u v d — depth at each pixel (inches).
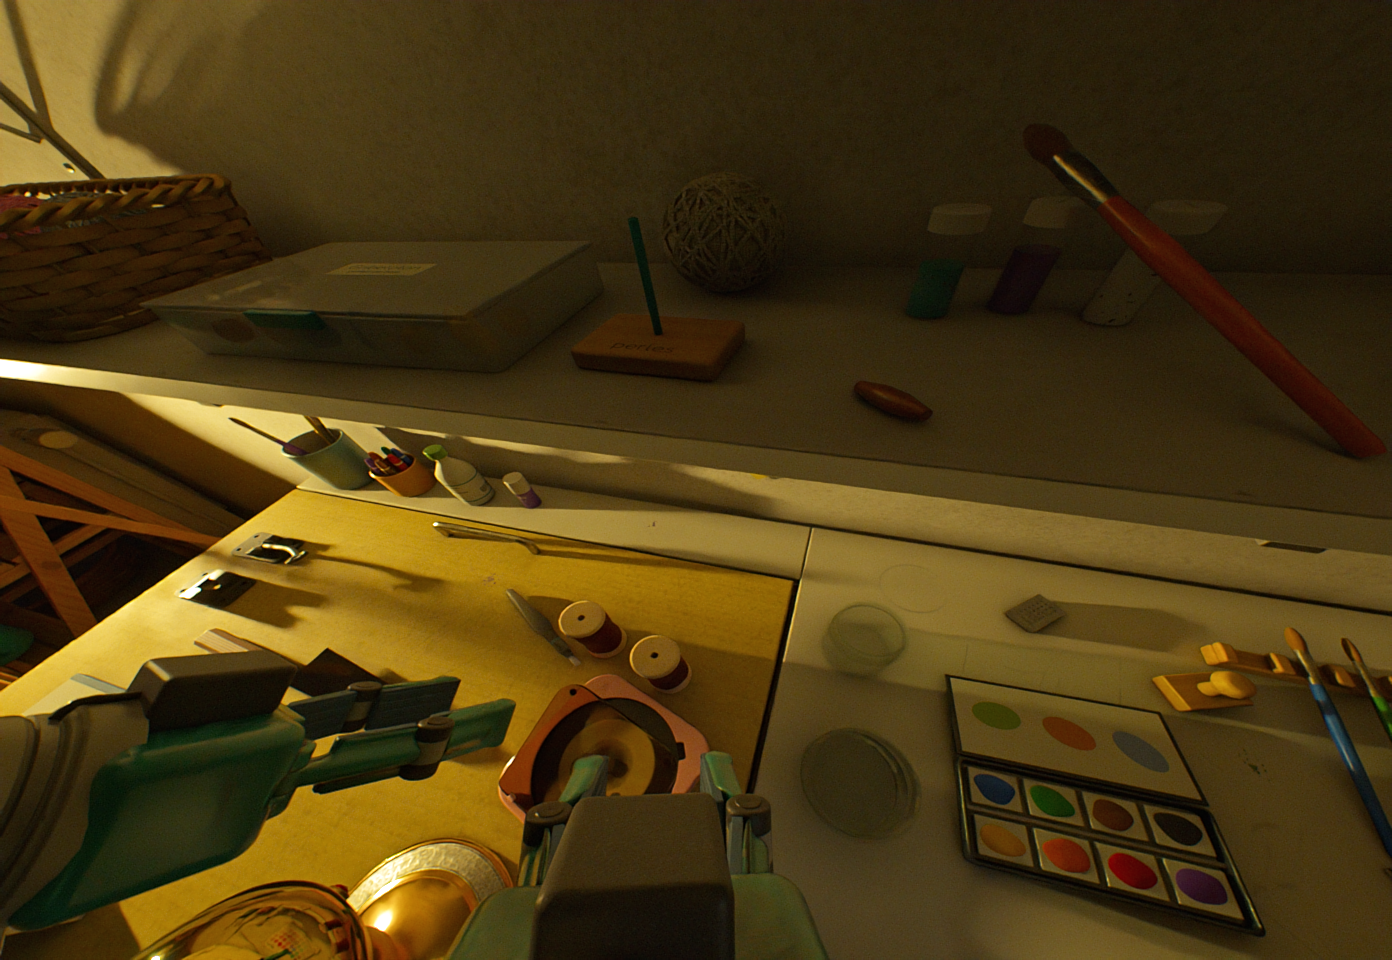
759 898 3.70
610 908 2.79
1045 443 6.03
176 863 5.37
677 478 23.59
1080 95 8.35
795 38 8.65
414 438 27.33
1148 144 8.67
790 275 11.74
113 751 5.24
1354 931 11.78
